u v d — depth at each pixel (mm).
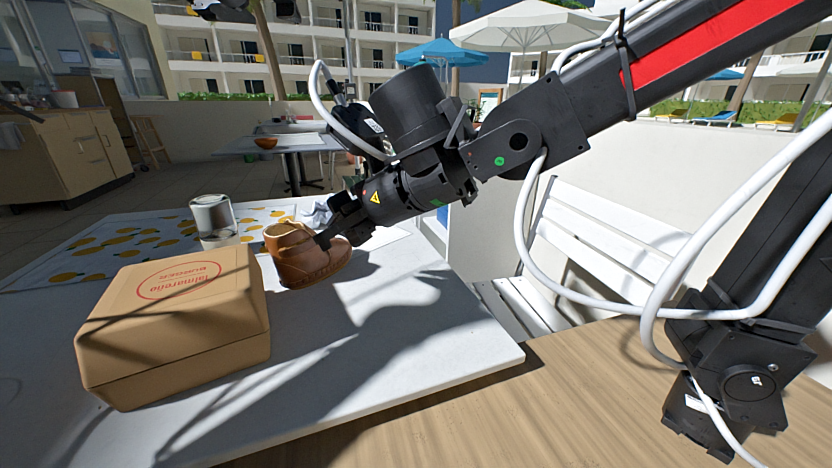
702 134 704
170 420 259
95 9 4319
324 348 338
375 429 293
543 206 938
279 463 264
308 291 437
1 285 438
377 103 235
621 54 179
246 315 285
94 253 530
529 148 207
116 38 4761
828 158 189
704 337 243
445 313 396
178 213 720
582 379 348
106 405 270
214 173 4132
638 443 283
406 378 303
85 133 2986
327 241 263
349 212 304
